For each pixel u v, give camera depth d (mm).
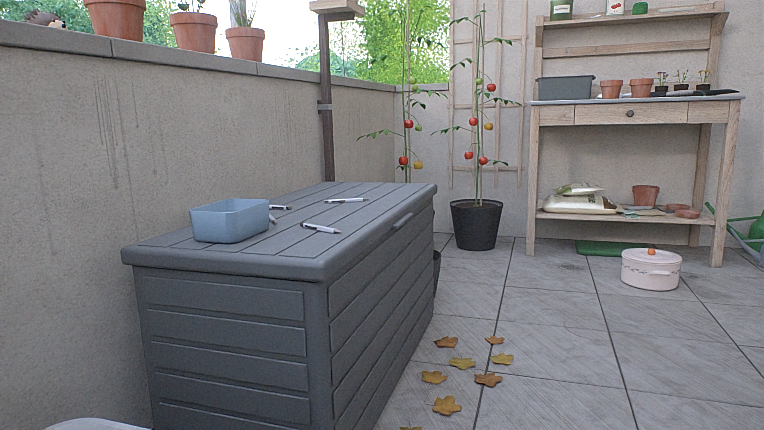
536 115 2611
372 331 1204
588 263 2628
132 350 1228
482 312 2013
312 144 2152
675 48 2699
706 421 1277
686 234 2898
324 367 956
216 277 984
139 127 1221
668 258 2218
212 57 1448
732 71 2667
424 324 1776
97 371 1131
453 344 1731
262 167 1771
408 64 2610
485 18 3005
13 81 925
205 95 1455
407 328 1538
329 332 960
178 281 1010
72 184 1051
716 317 1910
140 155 1228
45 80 985
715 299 2085
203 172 1461
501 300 2145
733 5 2607
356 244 1049
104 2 1164
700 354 1624
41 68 976
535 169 2668
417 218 1607
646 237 2970
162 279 1023
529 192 2702
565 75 2930
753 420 1276
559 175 3054
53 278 1018
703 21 2663
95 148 1102
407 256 1502
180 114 1358
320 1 1990
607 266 2560
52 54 996
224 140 1552
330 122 2194
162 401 1102
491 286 2311
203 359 1032
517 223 3195
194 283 998
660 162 2865
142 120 1229
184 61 1336
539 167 3082
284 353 963
